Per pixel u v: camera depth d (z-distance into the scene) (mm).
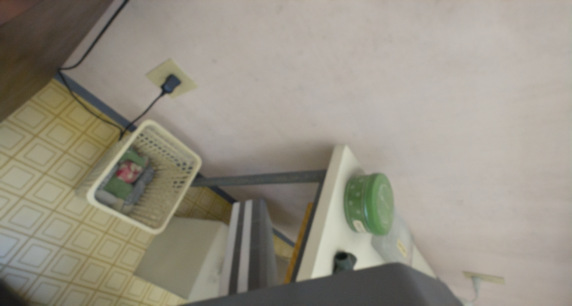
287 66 477
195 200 1103
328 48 421
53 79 782
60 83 794
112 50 599
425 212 747
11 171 699
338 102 509
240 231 106
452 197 646
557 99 373
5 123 699
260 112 612
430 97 434
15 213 697
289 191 926
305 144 660
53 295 738
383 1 340
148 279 824
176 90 639
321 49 426
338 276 66
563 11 294
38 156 741
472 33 338
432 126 483
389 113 491
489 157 501
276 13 400
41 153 746
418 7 333
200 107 674
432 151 536
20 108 723
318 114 555
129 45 566
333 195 506
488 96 401
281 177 679
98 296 815
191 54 529
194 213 1093
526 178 516
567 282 823
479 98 408
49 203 749
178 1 438
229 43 476
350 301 60
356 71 439
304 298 62
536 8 299
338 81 468
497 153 487
